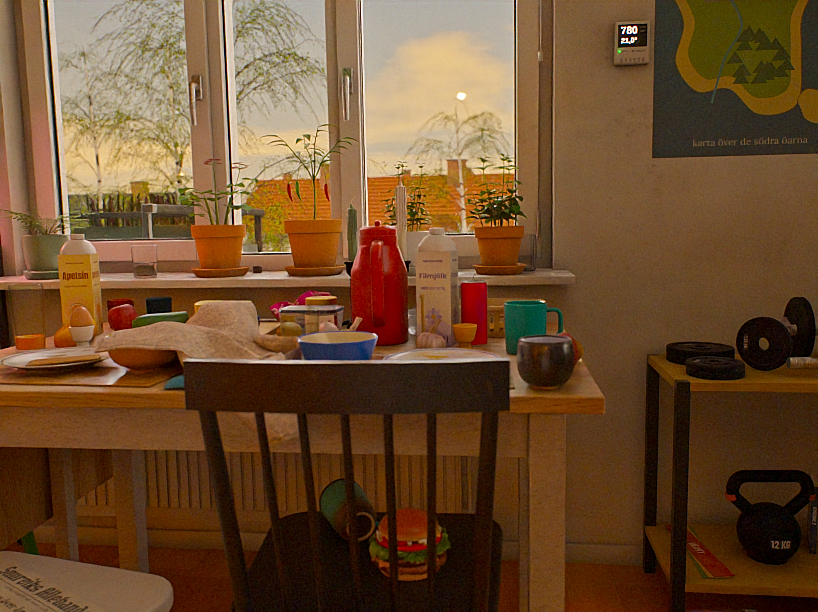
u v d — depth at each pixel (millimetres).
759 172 1968
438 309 1487
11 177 2247
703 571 1782
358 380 905
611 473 2114
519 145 2103
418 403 906
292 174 2061
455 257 1512
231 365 926
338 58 2136
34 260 2056
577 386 1119
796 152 1950
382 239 1508
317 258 2001
